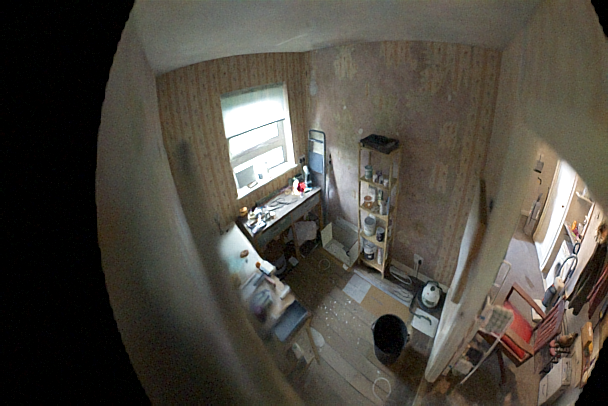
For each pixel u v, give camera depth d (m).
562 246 1.794
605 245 0.669
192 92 1.351
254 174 2.439
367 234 2.477
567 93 0.222
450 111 1.641
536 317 1.651
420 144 1.930
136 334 0.065
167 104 1.130
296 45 1.868
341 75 2.234
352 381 1.519
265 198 2.429
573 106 0.200
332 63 2.253
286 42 1.616
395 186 2.282
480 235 0.980
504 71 1.051
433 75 1.625
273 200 2.462
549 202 2.478
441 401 1.302
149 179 0.377
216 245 0.117
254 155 2.399
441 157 1.835
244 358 0.064
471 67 1.396
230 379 0.055
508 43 0.906
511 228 0.726
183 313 0.307
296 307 1.307
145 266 0.176
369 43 1.887
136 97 0.280
